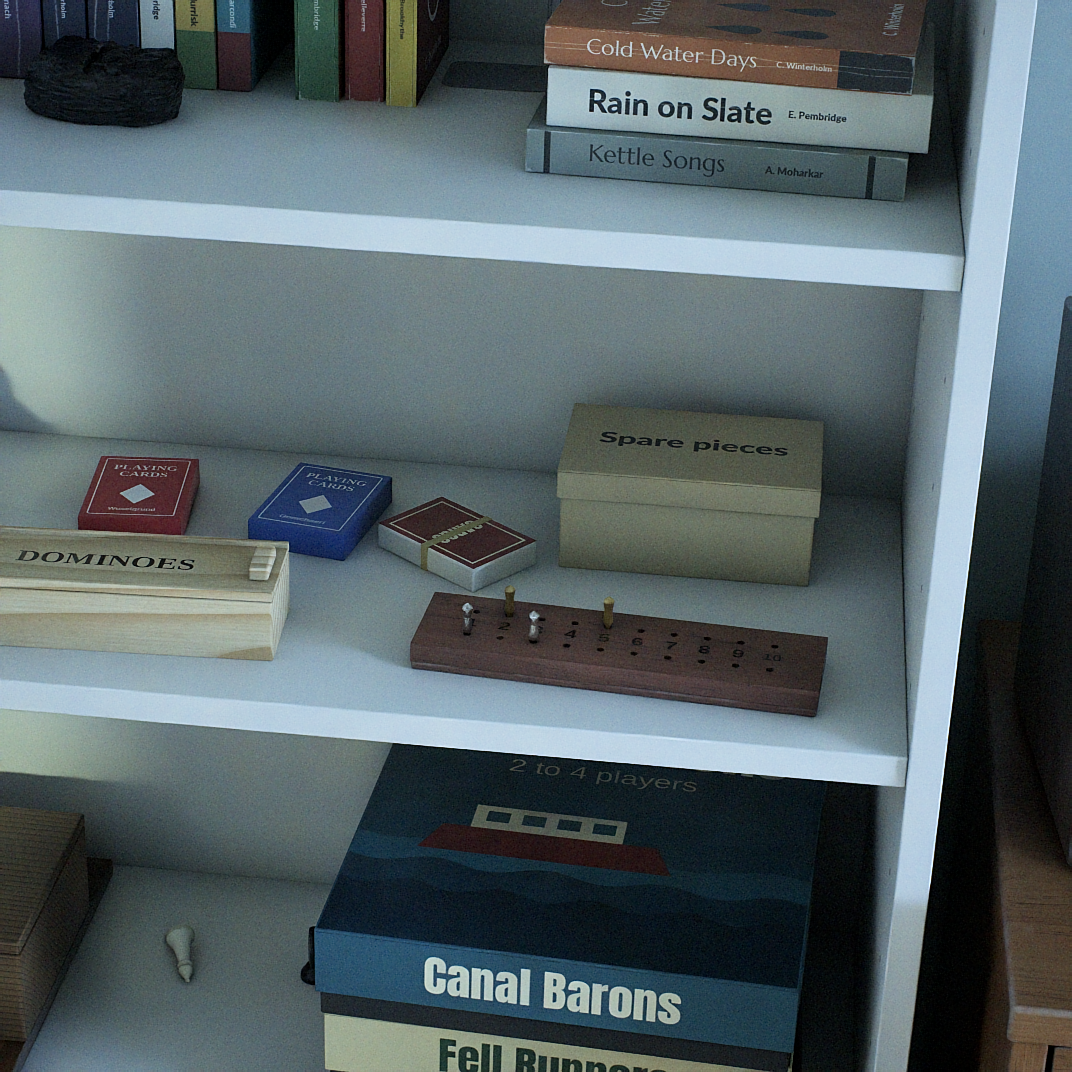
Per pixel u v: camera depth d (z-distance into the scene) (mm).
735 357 1680
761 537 1581
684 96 1349
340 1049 1599
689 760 1431
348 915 1568
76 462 1724
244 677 1472
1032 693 1570
